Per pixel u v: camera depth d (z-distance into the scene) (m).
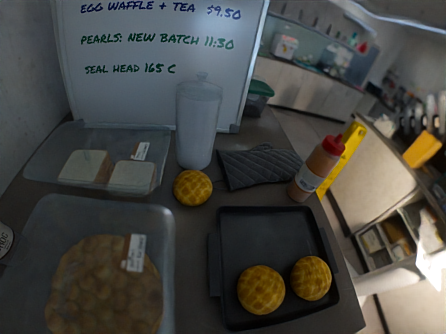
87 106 0.437
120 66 0.393
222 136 0.592
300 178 0.409
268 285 0.233
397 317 0.647
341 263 0.331
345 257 1.224
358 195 1.310
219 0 0.336
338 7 1.998
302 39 2.809
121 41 0.351
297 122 2.876
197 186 0.361
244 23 0.385
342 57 3.069
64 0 0.228
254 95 0.936
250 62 0.459
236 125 0.592
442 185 0.716
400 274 0.563
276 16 2.458
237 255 0.317
